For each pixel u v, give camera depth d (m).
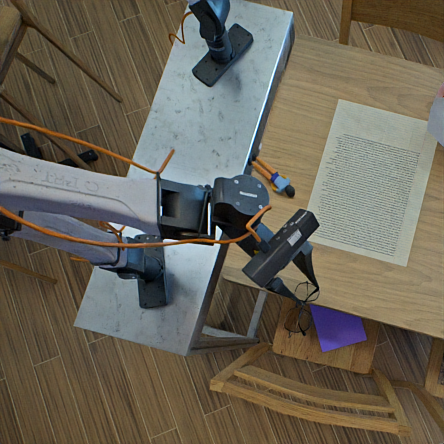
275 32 0.756
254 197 0.351
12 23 1.066
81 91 1.538
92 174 0.319
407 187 0.704
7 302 1.425
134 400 1.381
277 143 0.715
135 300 0.684
